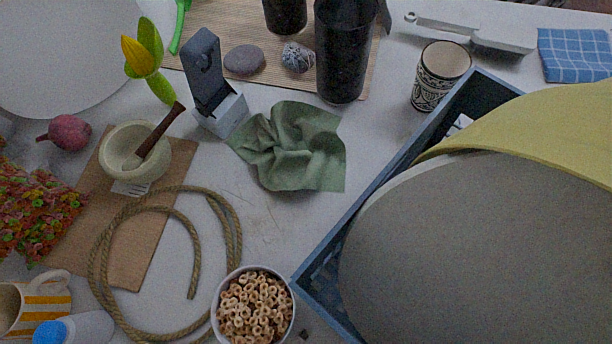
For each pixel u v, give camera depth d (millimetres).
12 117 704
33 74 575
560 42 681
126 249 570
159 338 507
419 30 726
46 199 521
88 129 634
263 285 475
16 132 688
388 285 380
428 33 721
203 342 510
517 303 328
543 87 649
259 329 445
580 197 262
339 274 402
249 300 462
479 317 353
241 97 618
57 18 536
